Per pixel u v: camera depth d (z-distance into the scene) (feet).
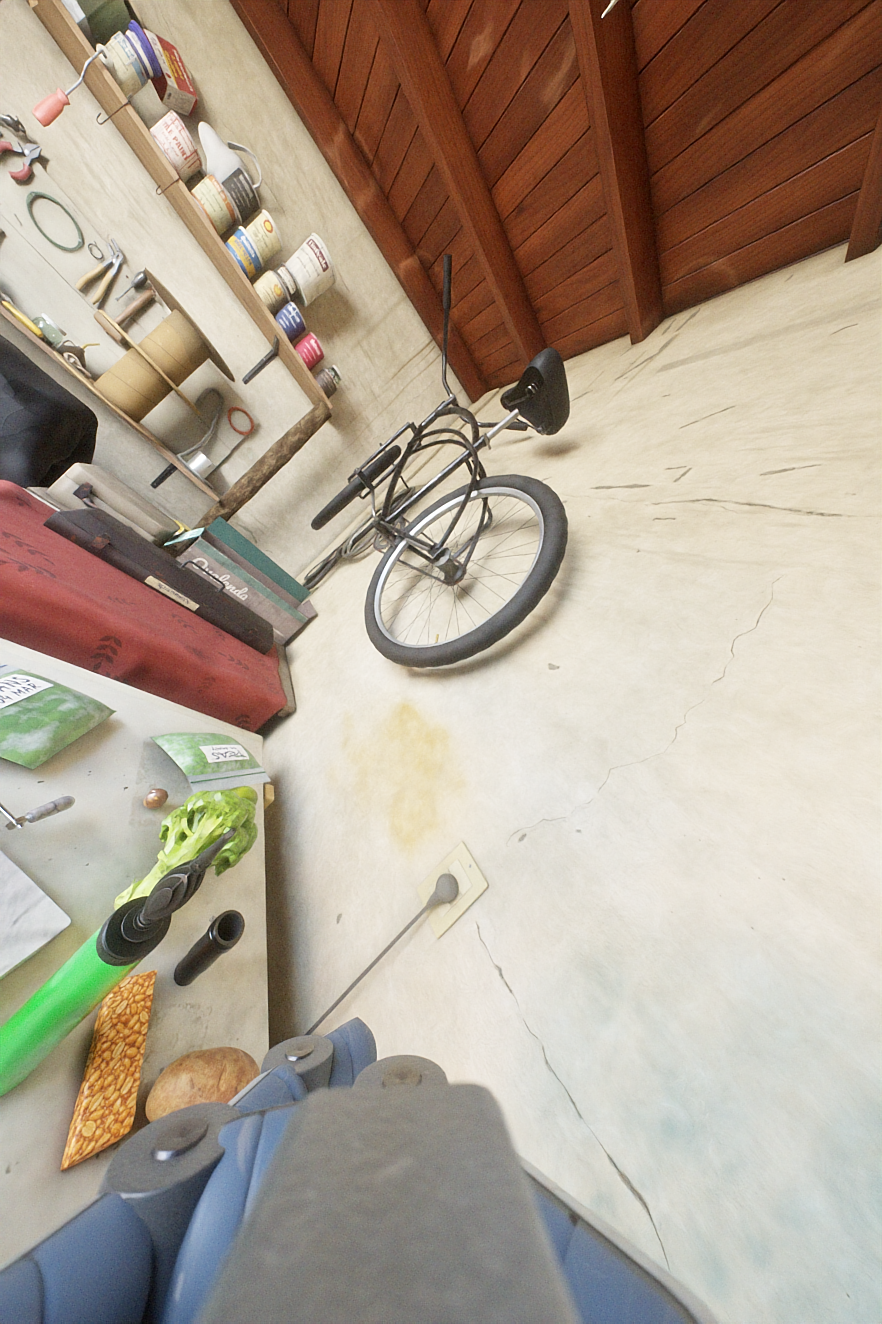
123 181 3.779
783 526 1.659
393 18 3.020
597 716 1.631
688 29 2.419
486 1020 1.206
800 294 2.738
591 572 2.233
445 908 1.488
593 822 1.378
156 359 4.002
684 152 2.898
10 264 3.639
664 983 1.022
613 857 1.273
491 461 4.575
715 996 0.954
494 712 2.007
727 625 1.534
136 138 3.454
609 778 1.441
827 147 2.489
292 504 6.271
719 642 1.511
